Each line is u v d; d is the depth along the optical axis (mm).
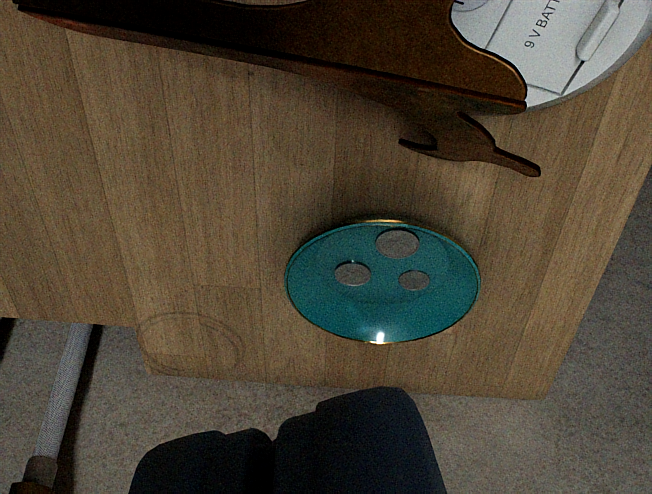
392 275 471
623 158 396
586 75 312
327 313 486
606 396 582
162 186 434
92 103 392
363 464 54
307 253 447
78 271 497
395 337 492
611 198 417
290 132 398
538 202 424
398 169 413
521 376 554
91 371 588
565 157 398
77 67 375
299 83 375
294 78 373
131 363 594
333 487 52
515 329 512
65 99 391
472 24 298
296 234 457
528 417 570
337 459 55
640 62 351
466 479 539
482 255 459
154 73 376
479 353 536
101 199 445
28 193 445
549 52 305
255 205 441
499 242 450
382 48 277
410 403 62
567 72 312
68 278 503
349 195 430
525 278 472
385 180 419
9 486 528
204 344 550
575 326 506
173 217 453
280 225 452
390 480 52
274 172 420
